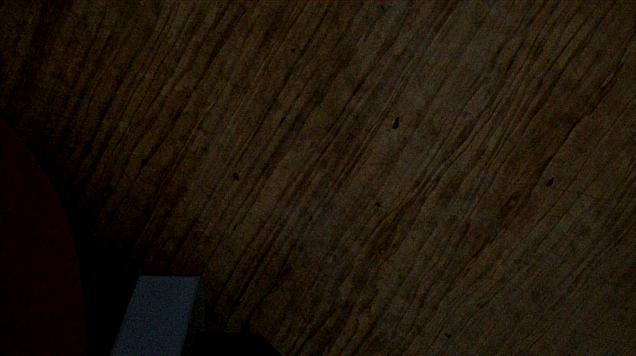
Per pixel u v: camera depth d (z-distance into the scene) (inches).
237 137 14.72
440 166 14.03
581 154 13.45
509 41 13.24
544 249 14.00
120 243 15.82
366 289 14.92
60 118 15.41
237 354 4.66
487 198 13.99
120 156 15.33
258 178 14.83
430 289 14.65
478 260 14.31
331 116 14.23
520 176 13.77
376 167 14.29
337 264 14.92
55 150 15.61
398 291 14.79
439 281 14.57
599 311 14.07
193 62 14.53
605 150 13.35
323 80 14.09
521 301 14.33
